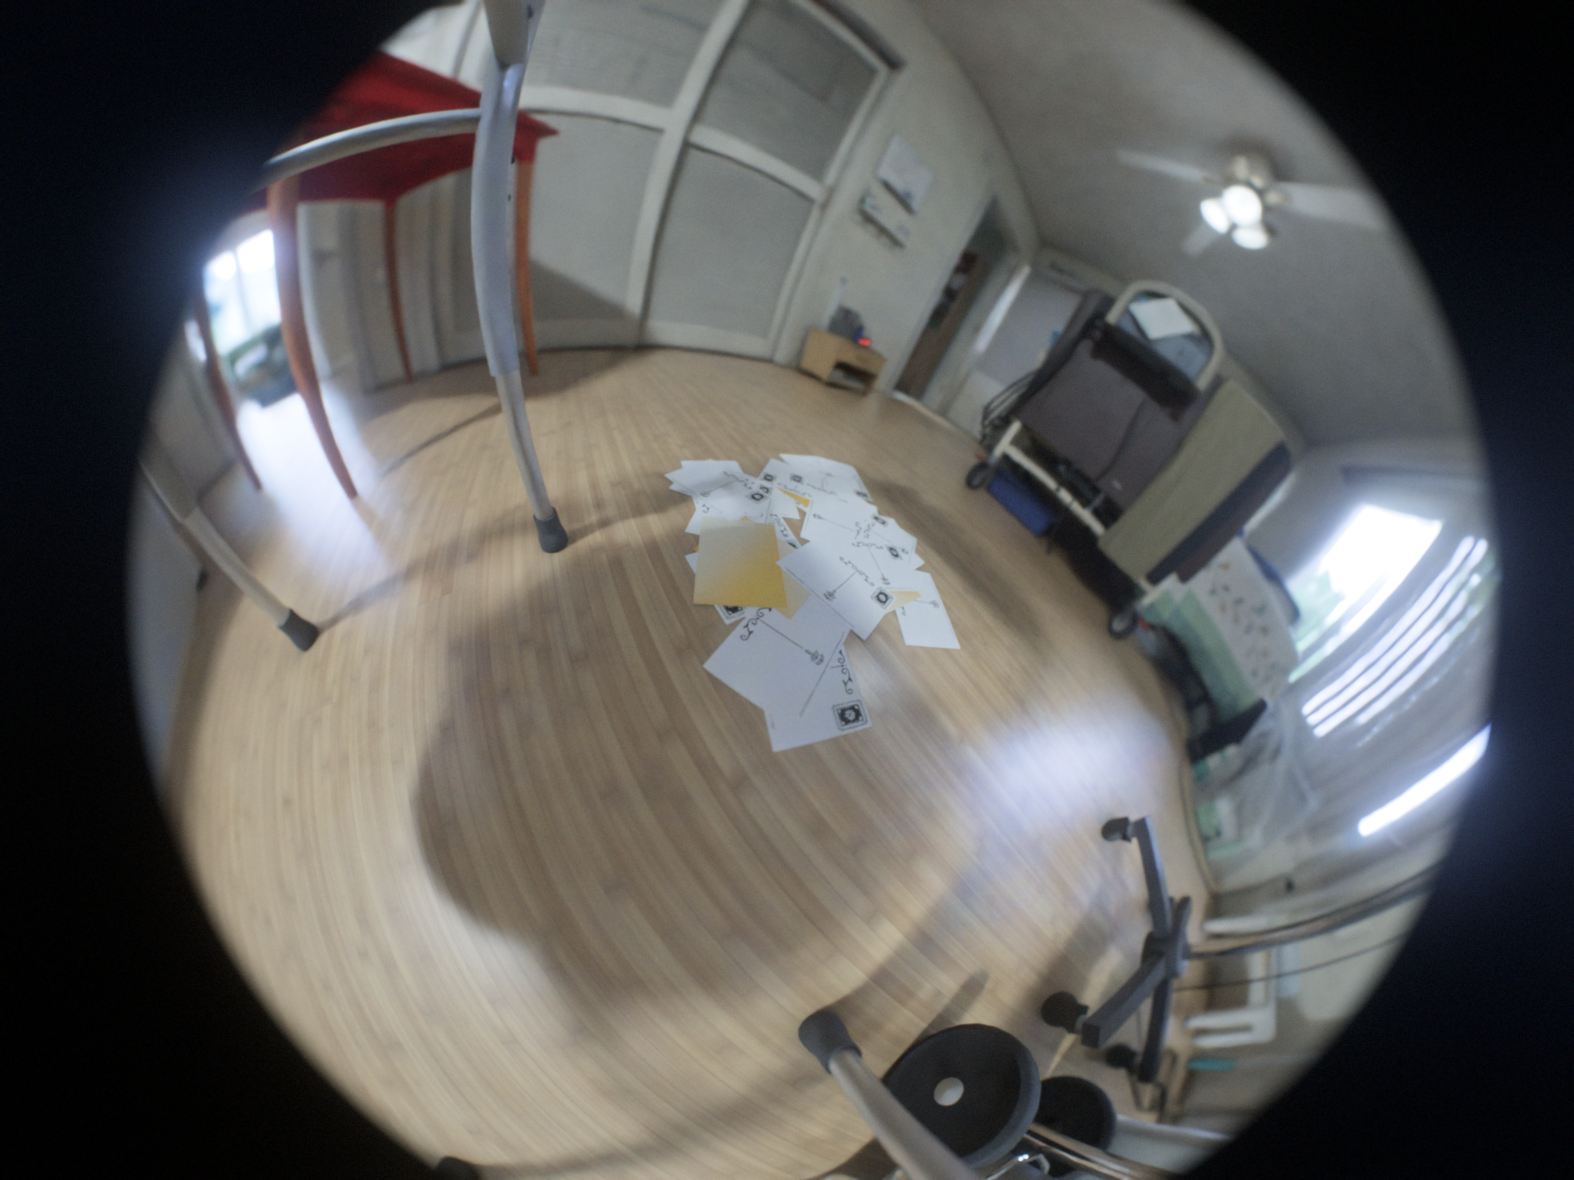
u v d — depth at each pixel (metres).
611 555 0.289
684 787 0.183
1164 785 0.359
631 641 0.241
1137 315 0.319
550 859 0.107
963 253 1.783
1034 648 0.479
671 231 0.636
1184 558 0.502
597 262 0.562
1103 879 0.190
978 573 0.575
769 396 0.898
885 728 0.276
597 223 0.437
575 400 0.492
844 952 0.127
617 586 0.269
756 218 0.738
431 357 0.346
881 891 0.168
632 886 0.121
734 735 0.224
